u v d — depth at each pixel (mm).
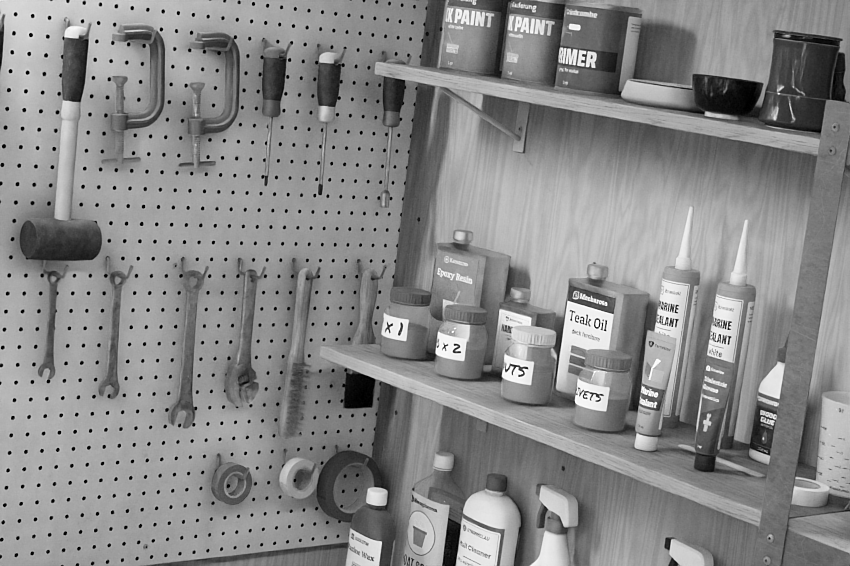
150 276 2696
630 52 2517
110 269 2651
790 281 2421
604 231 2683
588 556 2711
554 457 2765
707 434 2274
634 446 2372
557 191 2758
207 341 2783
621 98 2522
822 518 1990
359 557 2813
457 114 2932
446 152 2953
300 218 2849
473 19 2699
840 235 2359
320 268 2805
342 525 3028
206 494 2839
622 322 2550
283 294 2857
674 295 2478
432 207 2980
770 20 2445
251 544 2915
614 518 2669
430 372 2678
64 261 2600
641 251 2626
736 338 2396
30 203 2548
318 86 2781
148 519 2779
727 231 2504
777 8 2436
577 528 2728
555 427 2423
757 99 2300
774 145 2159
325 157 2856
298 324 2835
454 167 2938
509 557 2775
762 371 2458
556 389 2637
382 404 3063
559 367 2632
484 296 2758
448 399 2549
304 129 2820
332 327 2932
